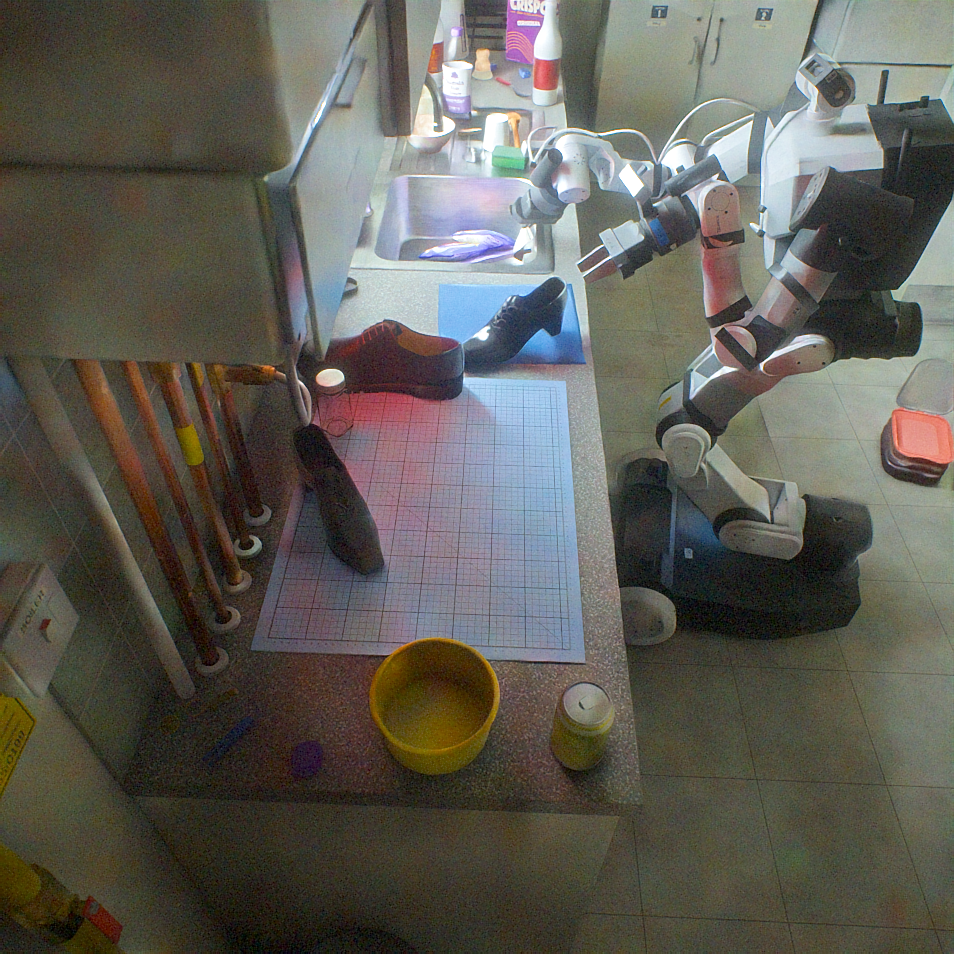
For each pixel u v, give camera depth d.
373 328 1.381
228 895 1.236
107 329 0.583
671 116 3.803
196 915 1.217
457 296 1.673
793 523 1.997
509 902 1.210
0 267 0.549
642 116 3.808
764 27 3.517
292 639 1.070
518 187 2.083
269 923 1.335
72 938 0.733
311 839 1.053
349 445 1.341
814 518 2.000
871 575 2.308
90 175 0.501
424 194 2.106
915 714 1.998
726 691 2.036
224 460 1.048
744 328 1.405
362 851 1.078
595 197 3.975
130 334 0.585
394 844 1.055
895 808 1.830
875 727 1.971
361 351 1.394
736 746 1.931
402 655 0.982
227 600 1.117
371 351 1.391
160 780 0.934
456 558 1.172
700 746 1.929
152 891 1.048
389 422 1.384
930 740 1.949
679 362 3.019
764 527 1.990
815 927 1.653
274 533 1.205
